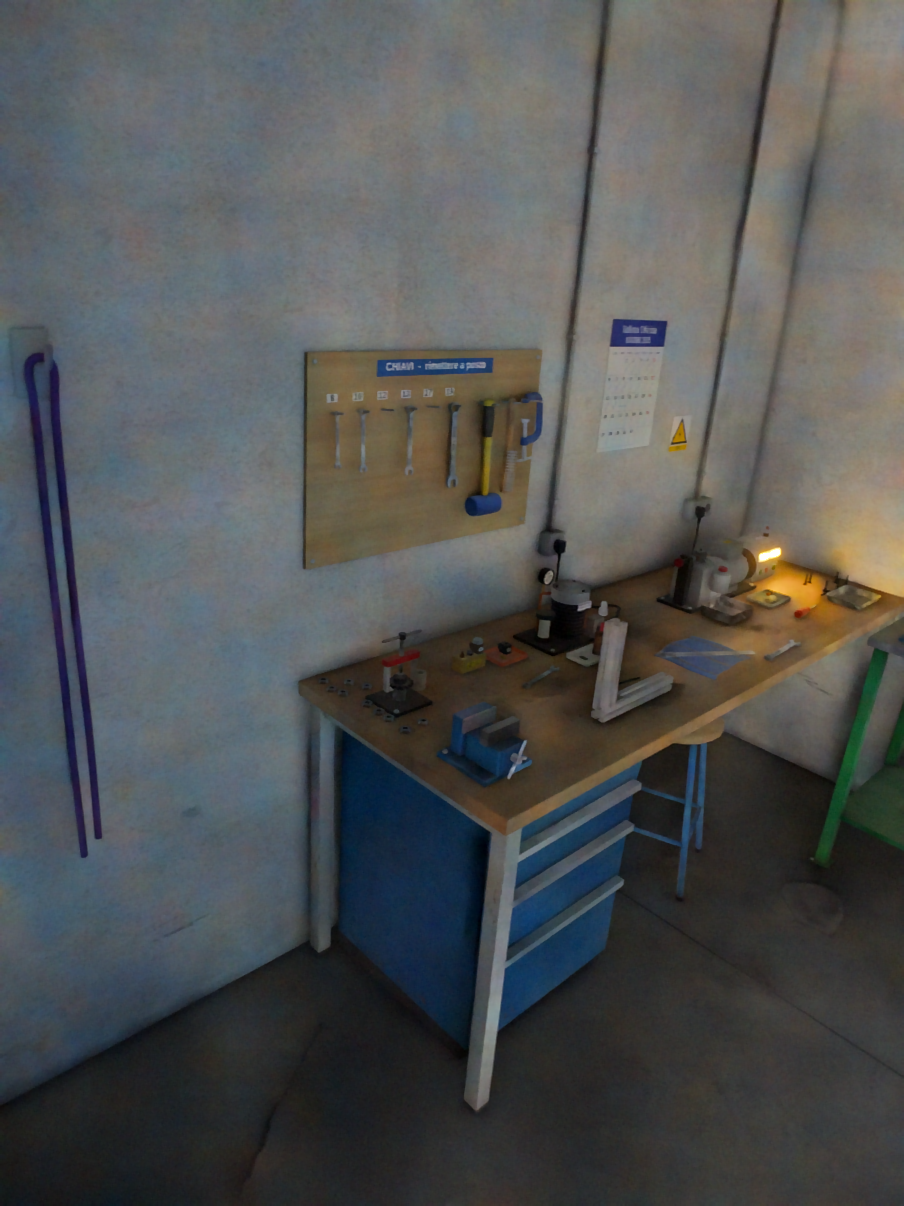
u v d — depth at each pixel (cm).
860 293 310.9
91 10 139.8
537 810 175.0
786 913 279.9
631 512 301.5
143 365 165.8
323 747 222.9
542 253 231.0
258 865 230.1
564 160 225.6
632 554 310.7
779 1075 220.4
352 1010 231.2
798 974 254.6
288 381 189.4
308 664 219.9
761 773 361.4
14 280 145.3
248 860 227.0
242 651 204.1
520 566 267.6
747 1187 191.3
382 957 235.6
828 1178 194.2
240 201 168.5
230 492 188.2
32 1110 196.0
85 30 140.2
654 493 308.0
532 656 241.9
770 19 267.7
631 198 248.9
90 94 143.9
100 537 170.8
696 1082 217.0
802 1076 220.5
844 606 300.2
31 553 162.2
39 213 144.6
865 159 299.7
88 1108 197.8
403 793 211.0
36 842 182.0
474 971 205.1
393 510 221.6
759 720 379.2
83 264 152.2
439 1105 206.1
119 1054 212.3
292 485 199.0
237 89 160.9
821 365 327.0
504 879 178.1
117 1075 206.7
